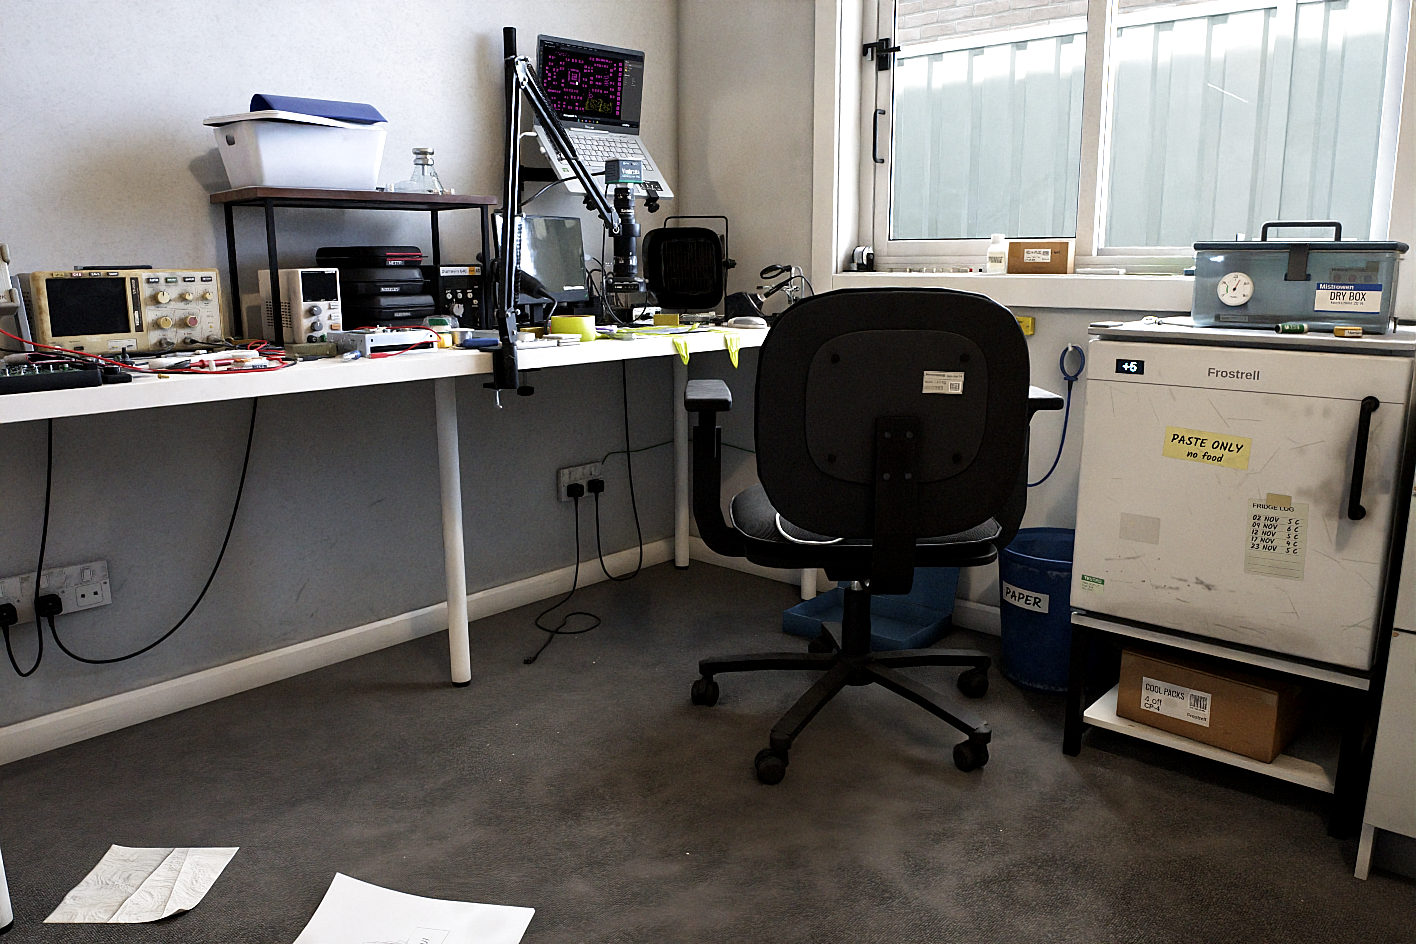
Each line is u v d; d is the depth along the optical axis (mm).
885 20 2530
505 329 1756
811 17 2559
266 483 2142
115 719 1959
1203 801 1692
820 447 1606
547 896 1450
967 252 2482
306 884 1474
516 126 1735
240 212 2026
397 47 2230
